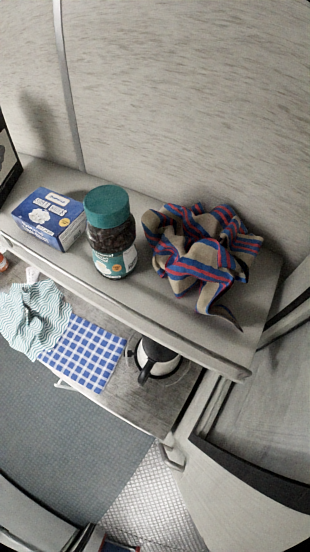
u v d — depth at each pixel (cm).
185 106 34.2
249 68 24.3
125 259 39.7
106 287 43.3
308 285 33.6
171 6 20.4
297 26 14.9
